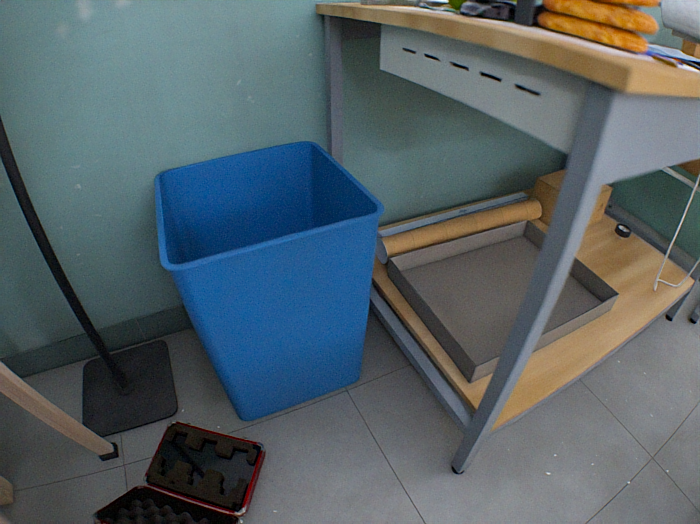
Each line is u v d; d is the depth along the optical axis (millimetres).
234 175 914
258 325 723
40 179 715
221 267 606
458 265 1082
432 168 1225
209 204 924
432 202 1312
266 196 984
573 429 884
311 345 831
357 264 742
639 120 344
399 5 712
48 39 568
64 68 619
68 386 947
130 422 875
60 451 788
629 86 271
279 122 922
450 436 892
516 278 1040
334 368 926
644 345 1089
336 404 966
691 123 414
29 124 640
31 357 927
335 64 839
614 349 861
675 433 831
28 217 601
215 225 962
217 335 691
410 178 1210
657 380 978
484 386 776
